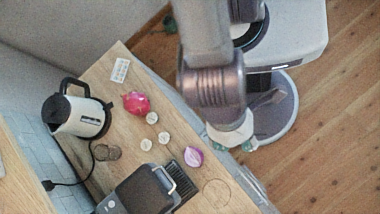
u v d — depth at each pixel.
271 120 1.574
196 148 0.963
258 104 0.420
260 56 0.530
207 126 0.420
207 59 0.262
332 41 1.785
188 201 0.987
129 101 1.013
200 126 1.577
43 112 0.944
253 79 1.343
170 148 1.036
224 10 0.235
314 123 1.735
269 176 1.755
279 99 0.420
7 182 0.653
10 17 1.393
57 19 1.578
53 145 1.148
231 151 1.841
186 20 0.233
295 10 0.527
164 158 1.036
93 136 1.100
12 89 1.217
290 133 1.763
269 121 1.576
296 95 1.562
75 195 1.031
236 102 0.288
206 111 0.337
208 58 0.260
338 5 1.811
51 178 0.991
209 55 0.256
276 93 0.412
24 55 1.569
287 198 1.707
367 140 1.644
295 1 0.530
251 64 0.542
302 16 0.521
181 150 1.024
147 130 1.072
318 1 0.518
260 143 1.573
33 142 1.055
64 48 1.778
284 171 1.736
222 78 0.276
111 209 0.797
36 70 1.555
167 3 2.083
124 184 0.777
